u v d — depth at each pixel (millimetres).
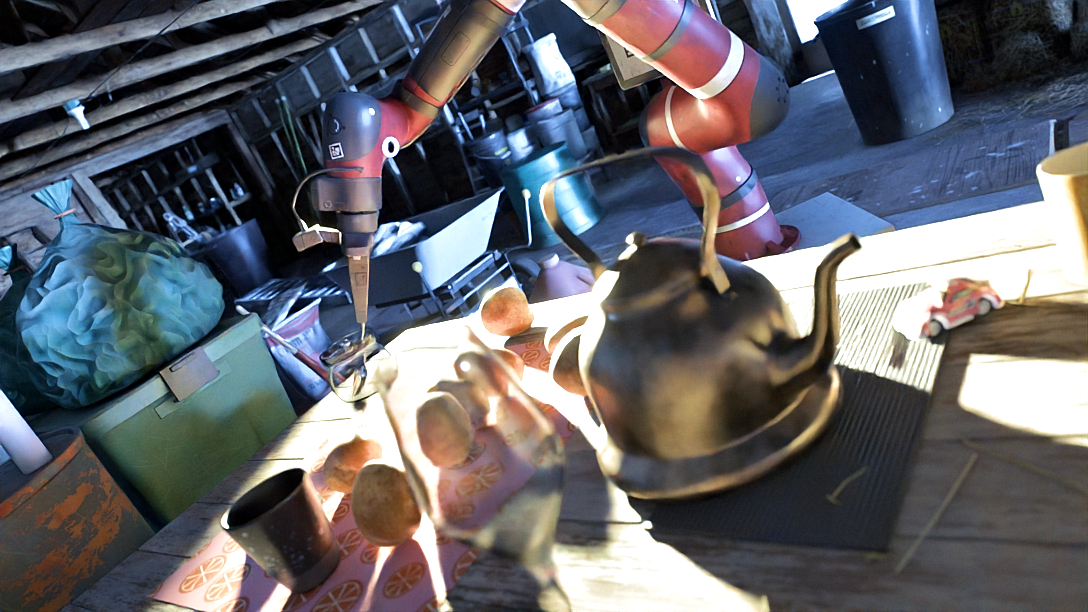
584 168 598
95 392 1440
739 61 1109
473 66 1197
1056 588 388
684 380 552
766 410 562
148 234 1603
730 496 564
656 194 4963
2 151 6097
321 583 719
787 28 6053
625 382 574
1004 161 2899
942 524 458
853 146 3986
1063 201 590
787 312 592
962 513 459
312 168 10131
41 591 974
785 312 587
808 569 473
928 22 3516
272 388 1684
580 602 538
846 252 473
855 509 495
